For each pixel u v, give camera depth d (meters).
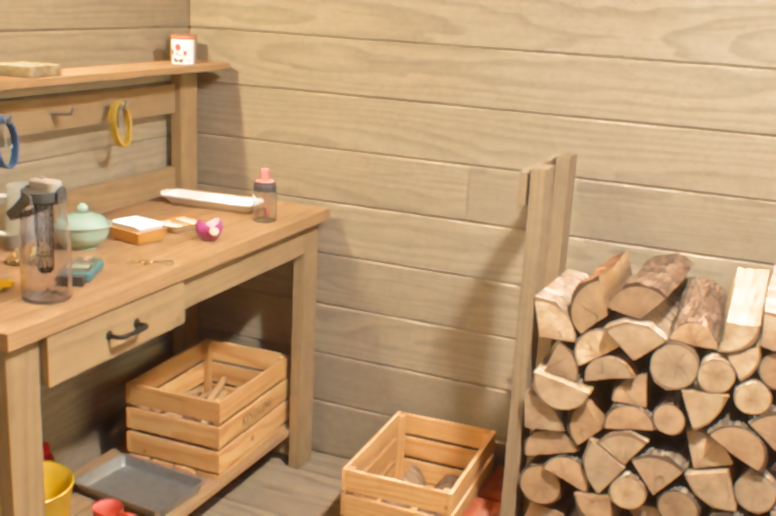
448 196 2.961
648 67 2.647
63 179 2.753
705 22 2.564
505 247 2.925
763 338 2.267
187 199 2.983
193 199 2.966
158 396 2.880
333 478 3.180
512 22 2.766
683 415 2.393
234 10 3.111
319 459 3.303
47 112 2.583
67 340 2.044
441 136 2.927
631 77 2.670
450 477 3.034
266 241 2.740
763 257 2.637
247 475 3.171
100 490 2.705
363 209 3.086
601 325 2.487
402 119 2.965
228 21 3.129
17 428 1.977
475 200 2.930
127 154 2.996
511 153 2.853
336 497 3.063
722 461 2.378
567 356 2.484
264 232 2.737
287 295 3.270
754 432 2.333
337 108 3.044
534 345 2.577
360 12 2.942
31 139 2.617
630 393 2.445
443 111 2.907
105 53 2.835
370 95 2.990
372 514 2.736
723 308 2.549
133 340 2.254
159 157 3.147
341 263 3.161
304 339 3.118
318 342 3.263
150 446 2.935
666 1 2.591
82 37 2.738
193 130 3.172
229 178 3.259
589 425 2.490
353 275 3.153
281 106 3.121
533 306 2.502
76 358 2.079
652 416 2.443
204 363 3.295
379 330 3.160
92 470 2.812
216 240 2.627
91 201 2.797
